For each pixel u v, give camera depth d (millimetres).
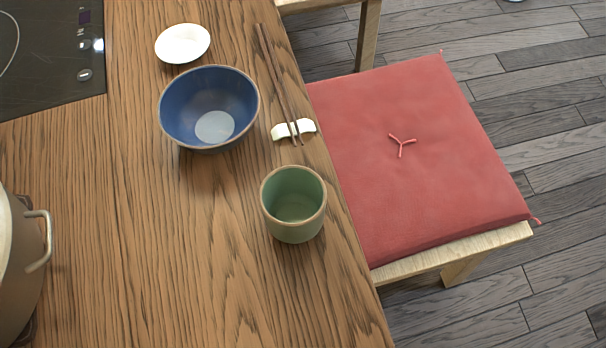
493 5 1712
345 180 872
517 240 874
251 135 618
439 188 860
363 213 840
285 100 643
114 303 519
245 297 522
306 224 486
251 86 586
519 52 1600
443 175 873
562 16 1692
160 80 664
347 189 864
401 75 982
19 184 592
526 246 1272
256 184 585
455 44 1616
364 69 1521
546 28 1659
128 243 553
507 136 1438
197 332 504
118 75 671
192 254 545
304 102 640
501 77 1547
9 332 474
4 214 470
